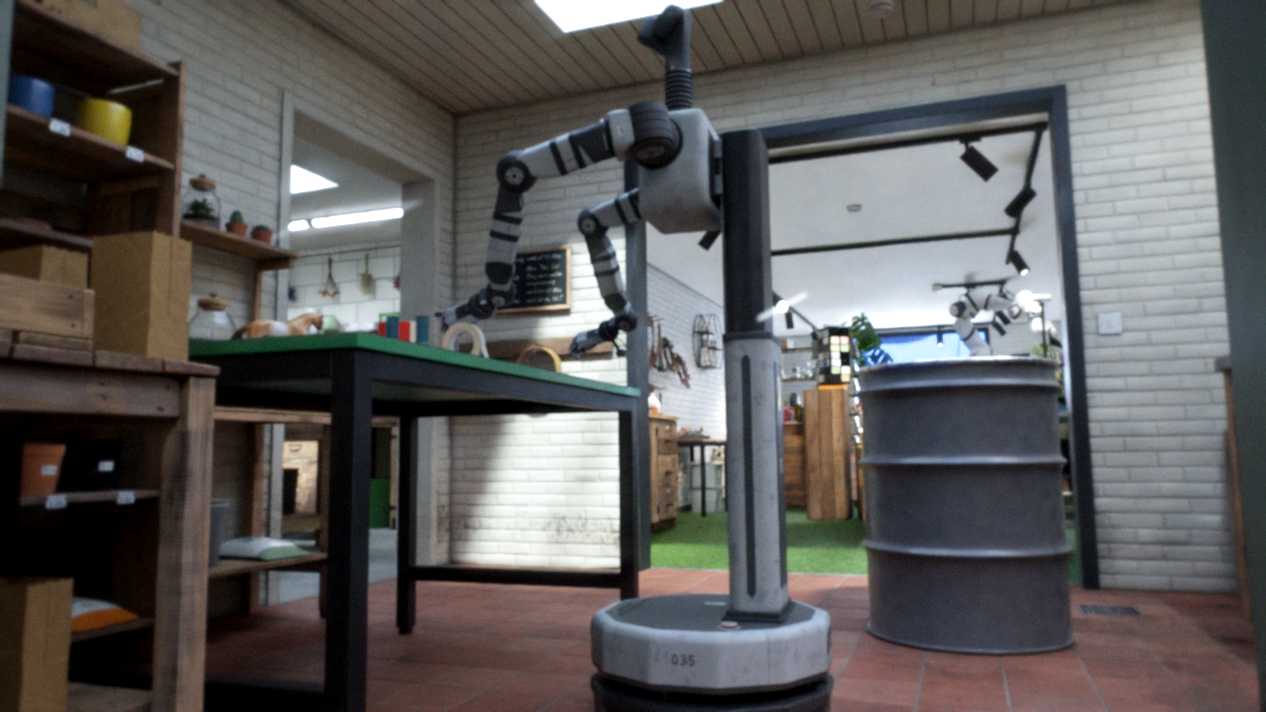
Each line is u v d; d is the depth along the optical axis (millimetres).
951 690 2166
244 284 3485
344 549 1395
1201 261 3648
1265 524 469
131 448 2668
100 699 1298
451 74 4521
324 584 3226
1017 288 9669
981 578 2556
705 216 1977
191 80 3289
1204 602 3344
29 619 1193
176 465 1310
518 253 4770
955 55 4083
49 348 1109
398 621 2931
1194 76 3725
